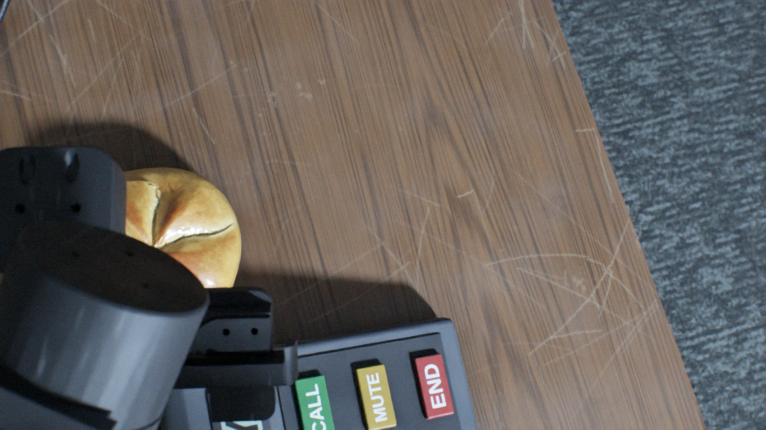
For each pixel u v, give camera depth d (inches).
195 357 17.56
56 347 11.97
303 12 27.46
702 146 60.53
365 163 26.66
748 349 57.80
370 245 26.14
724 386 57.06
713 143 60.68
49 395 12.09
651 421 26.04
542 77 27.99
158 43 26.67
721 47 62.36
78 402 12.16
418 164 26.86
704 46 62.21
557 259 26.76
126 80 26.30
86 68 26.23
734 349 57.68
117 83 26.24
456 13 28.10
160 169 24.63
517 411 25.62
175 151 26.02
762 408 57.06
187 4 27.05
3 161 15.17
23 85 25.88
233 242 24.45
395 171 26.72
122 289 12.37
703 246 58.96
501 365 25.85
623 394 26.11
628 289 26.83
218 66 26.74
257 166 26.23
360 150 26.73
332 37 27.40
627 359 26.36
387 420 23.53
